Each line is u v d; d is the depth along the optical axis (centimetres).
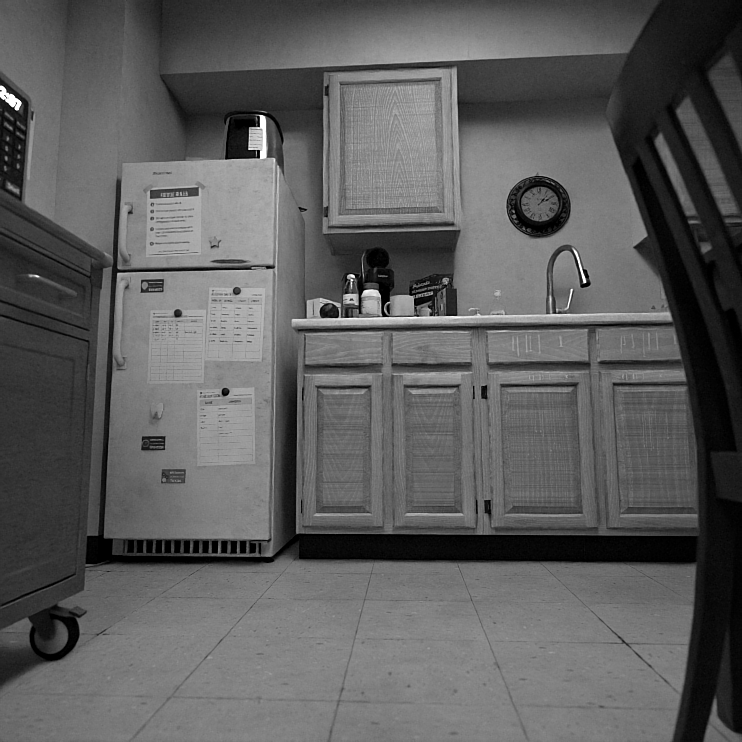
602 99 282.3
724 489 78.7
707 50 63.1
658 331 205.0
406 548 210.2
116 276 221.3
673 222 80.9
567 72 262.5
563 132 281.5
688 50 65.8
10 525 101.5
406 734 86.9
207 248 212.2
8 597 100.5
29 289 107.4
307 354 212.0
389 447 208.0
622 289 270.4
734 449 82.5
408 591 166.8
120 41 229.3
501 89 275.1
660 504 197.8
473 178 281.7
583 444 201.8
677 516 197.0
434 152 250.4
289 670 110.8
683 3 64.6
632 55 76.6
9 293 101.7
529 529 201.5
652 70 73.1
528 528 201.5
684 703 80.0
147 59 250.5
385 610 148.7
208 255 211.9
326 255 281.7
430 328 212.3
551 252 274.7
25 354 106.1
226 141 226.1
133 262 213.4
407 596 161.6
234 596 162.5
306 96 280.1
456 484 203.5
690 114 245.1
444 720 91.1
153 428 205.3
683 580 178.0
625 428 201.6
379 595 162.8
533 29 253.3
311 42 259.4
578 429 203.8
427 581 178.2
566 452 201.9
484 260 276.3
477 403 207.9
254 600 158.4
